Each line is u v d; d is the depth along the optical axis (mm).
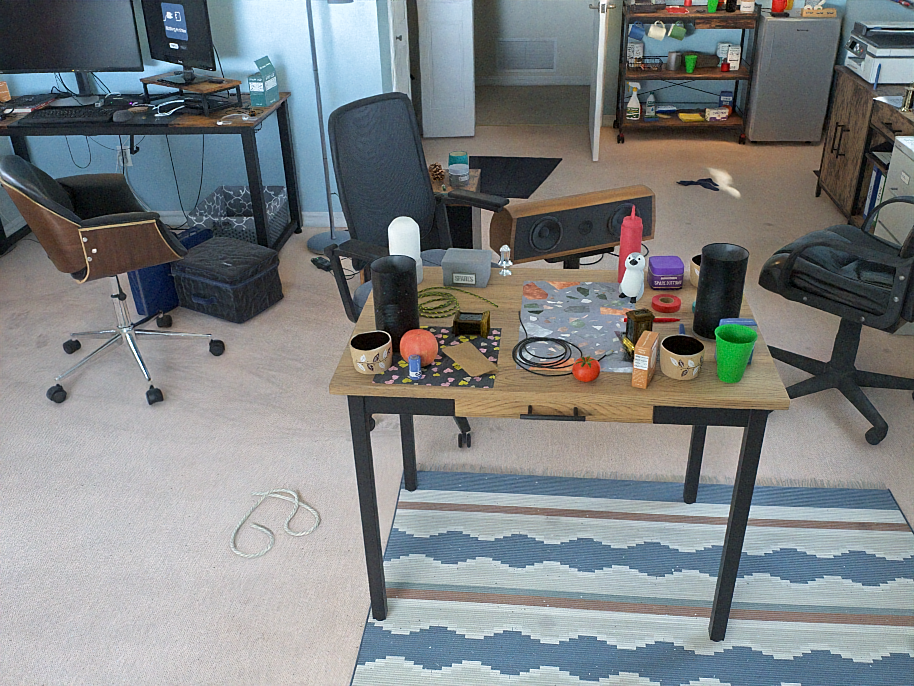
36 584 2310
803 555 2314
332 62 4183
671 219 4565
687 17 5406
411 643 2093
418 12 5638
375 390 1759
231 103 3925
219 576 2321
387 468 2724
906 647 2026
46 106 4139
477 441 2839
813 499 2517
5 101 4258
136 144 4515
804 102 5519
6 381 3276
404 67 5061
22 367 3369
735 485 1843
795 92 5494
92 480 2712
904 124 3598
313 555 2383
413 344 1772
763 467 2667
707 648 2049
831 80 5920
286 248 4370
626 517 2476
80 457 2824
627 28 5480
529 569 2303
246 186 4446
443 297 2113
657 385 1725
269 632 2142
